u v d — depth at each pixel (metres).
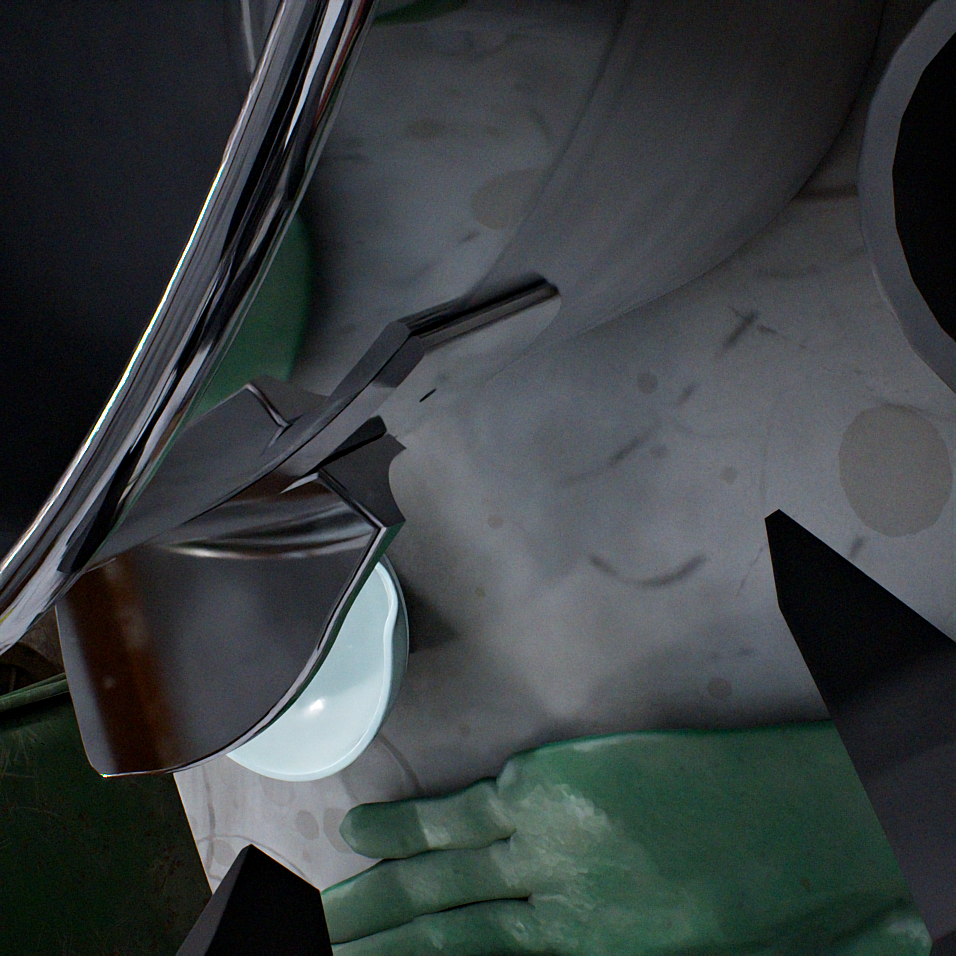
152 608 0.162
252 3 0.334
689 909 0.297
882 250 0.118
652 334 0.295
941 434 0.265
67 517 0.094
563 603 0.320
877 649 0.085
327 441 0.143
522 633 0.327
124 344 0.260
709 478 0.294
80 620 0.170
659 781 0.290
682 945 0.298
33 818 1.251
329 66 0.077
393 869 0.348
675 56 0.145
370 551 0.143
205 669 0.159
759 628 0.294
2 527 0.186
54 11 0.291
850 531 0.279
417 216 0.112
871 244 0.119
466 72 0.103
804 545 0.104
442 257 0.124
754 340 0.283
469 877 0.335
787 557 0.105
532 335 0.167
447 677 0.342
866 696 0.082
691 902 0.295
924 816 0.069
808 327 0.276
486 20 0.101
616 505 0.308
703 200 0.198
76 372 0.245
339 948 0.354
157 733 0.166
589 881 0.311
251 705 0.156
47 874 1.241
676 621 0.305
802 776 0.277
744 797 0.283
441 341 0.137
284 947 0.128
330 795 0.371
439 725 0.346
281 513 0.148
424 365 0.138
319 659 0.150
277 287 0.099
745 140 0.194
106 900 1.291
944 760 0.071
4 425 0.223
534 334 0.168
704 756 0.285
